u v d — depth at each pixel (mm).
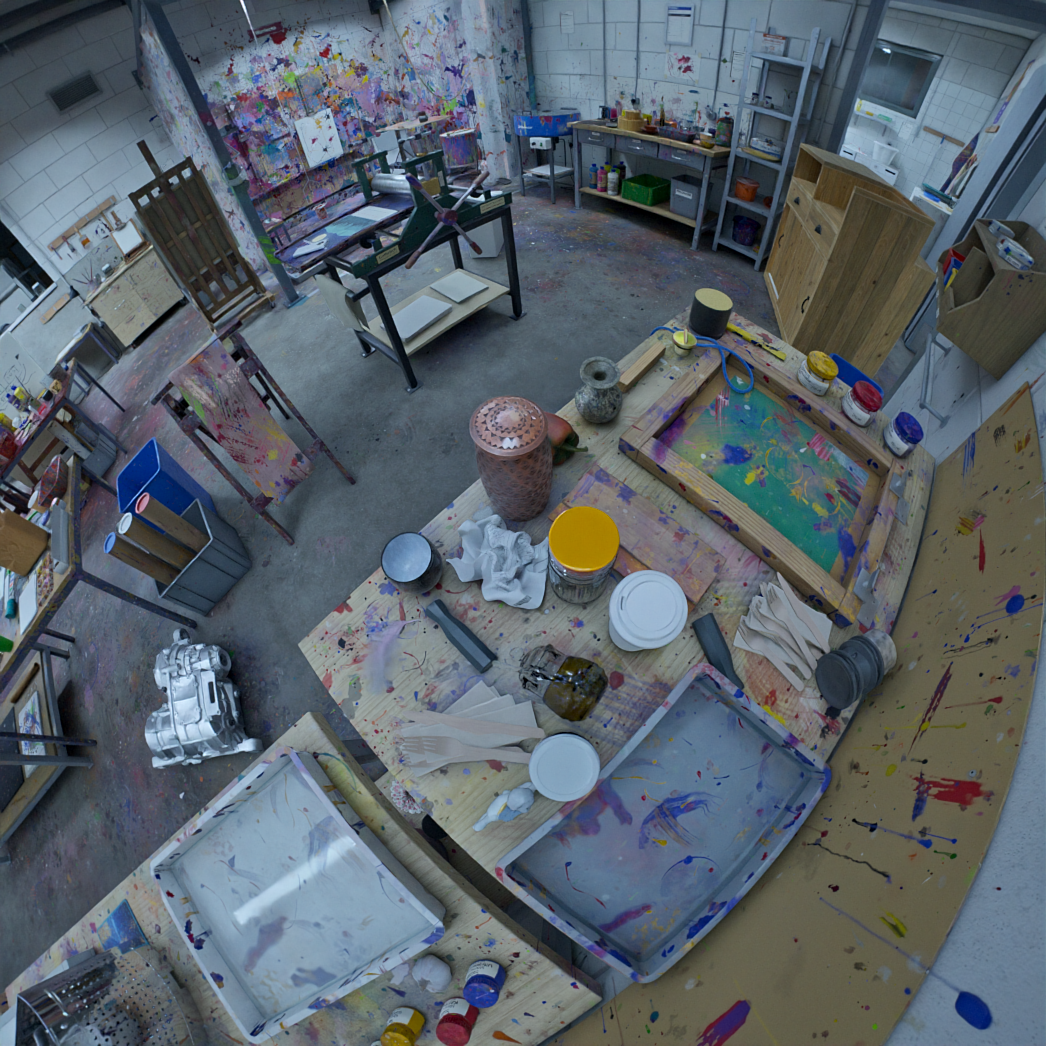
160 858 333
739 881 323
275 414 2057
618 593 457
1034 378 317
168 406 1139
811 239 1488
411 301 2091
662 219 2834
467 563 572
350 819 418
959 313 442
